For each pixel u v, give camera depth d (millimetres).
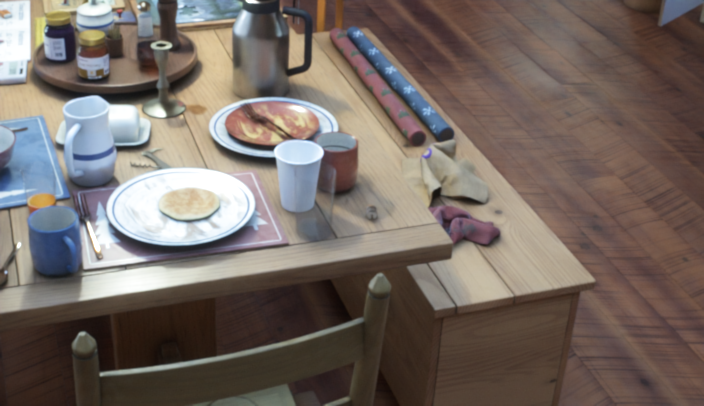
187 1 2879
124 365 2281
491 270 2406
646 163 3831
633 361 2869
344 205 2034
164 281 1800
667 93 4356
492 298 2315
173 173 2061
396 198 2064
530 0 5211
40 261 1771
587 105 4222
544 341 2447
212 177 2055
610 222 3476
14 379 2702
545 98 4259
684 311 3073
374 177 2129
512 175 3713
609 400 2731
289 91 2450
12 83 2425
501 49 4666
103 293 1764
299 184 1966
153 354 2291
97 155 2013
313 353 1394
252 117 2286
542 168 3766
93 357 1258
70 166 1965
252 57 2341
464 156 2858
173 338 2287
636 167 3802
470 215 2527
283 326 2940
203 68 2540
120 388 1313
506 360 2438
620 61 4616
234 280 1824
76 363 1258
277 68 2368
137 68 2440
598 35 4862
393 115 2980
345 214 2006
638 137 4004
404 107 3095
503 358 2431
